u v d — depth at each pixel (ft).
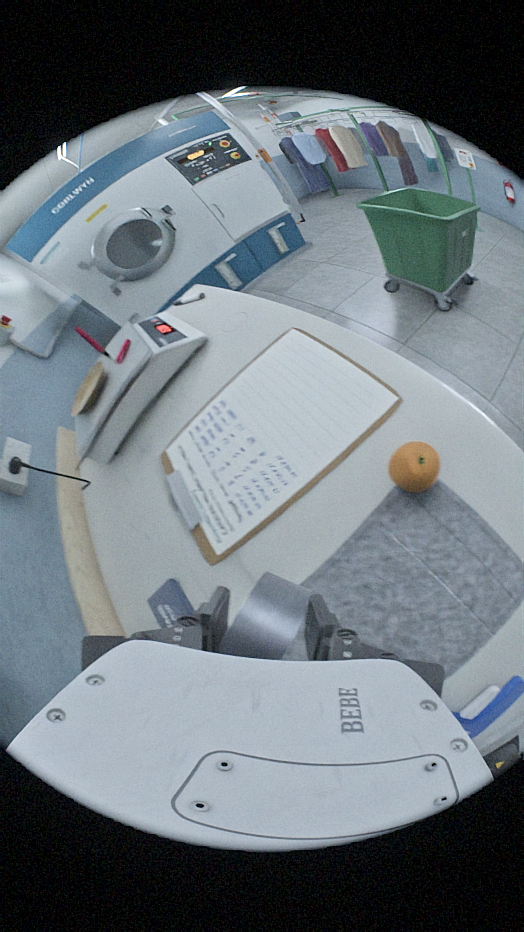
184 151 1.538
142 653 0.165
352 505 0.807
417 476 0.587
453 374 3.207
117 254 4.252
